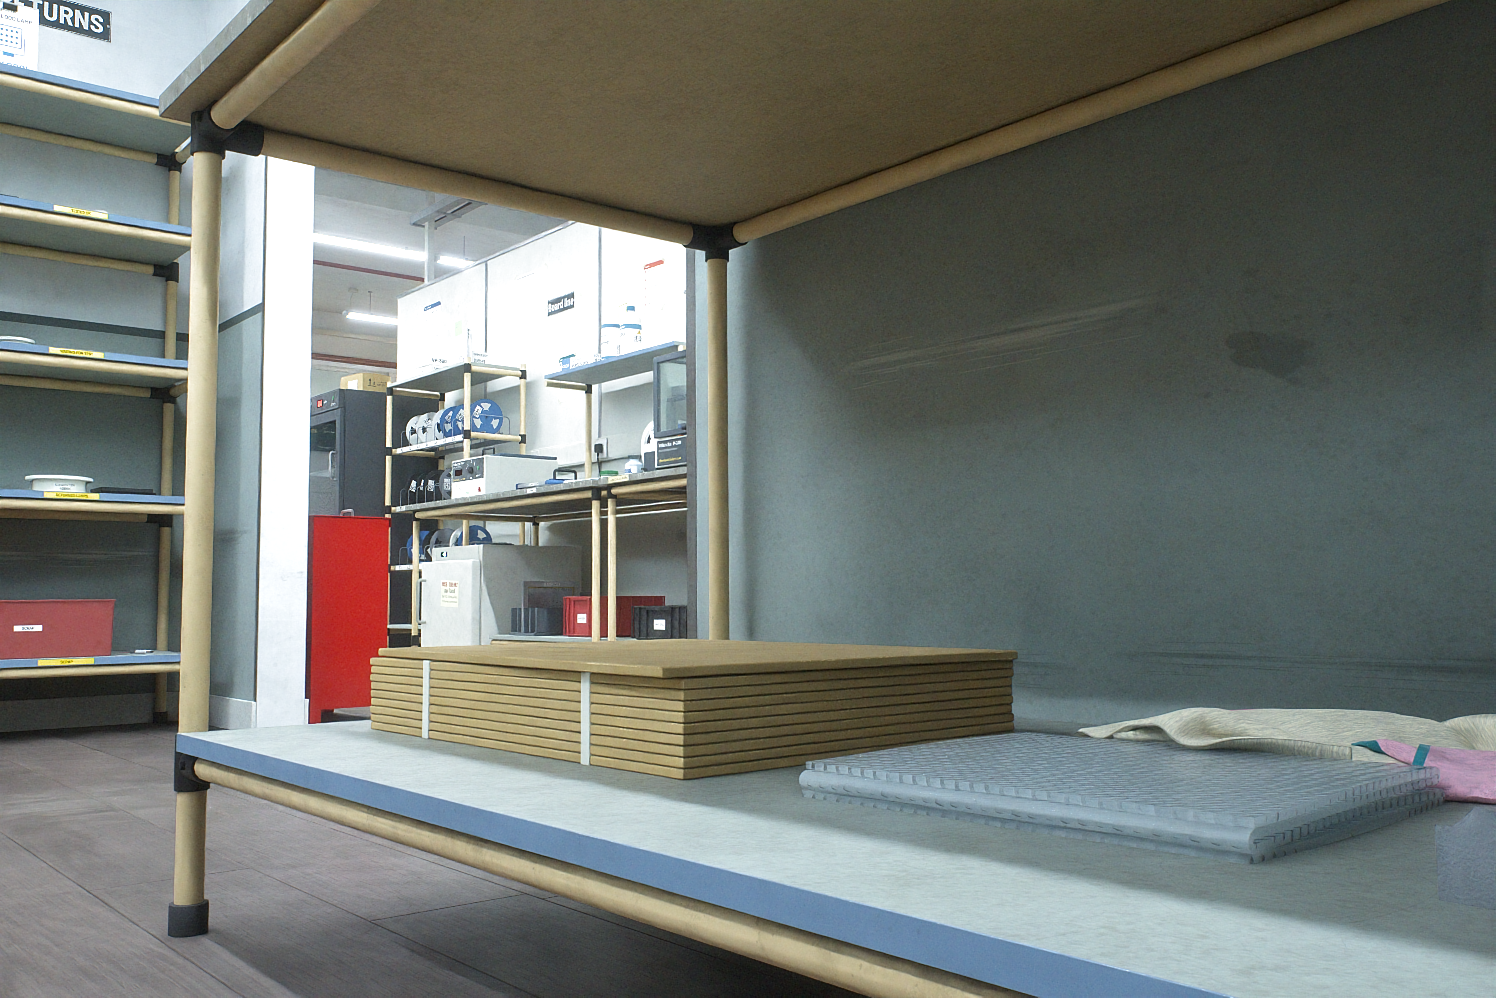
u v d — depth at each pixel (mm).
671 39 1175
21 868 1613
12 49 3180
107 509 3179
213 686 3499
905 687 1069
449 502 5320
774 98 1315
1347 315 1148
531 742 1068
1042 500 1396
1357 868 605
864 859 633
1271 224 1207
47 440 3468
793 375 1719
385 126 1385
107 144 3575
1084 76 1267
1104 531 1333
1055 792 845
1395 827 710
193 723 1293
